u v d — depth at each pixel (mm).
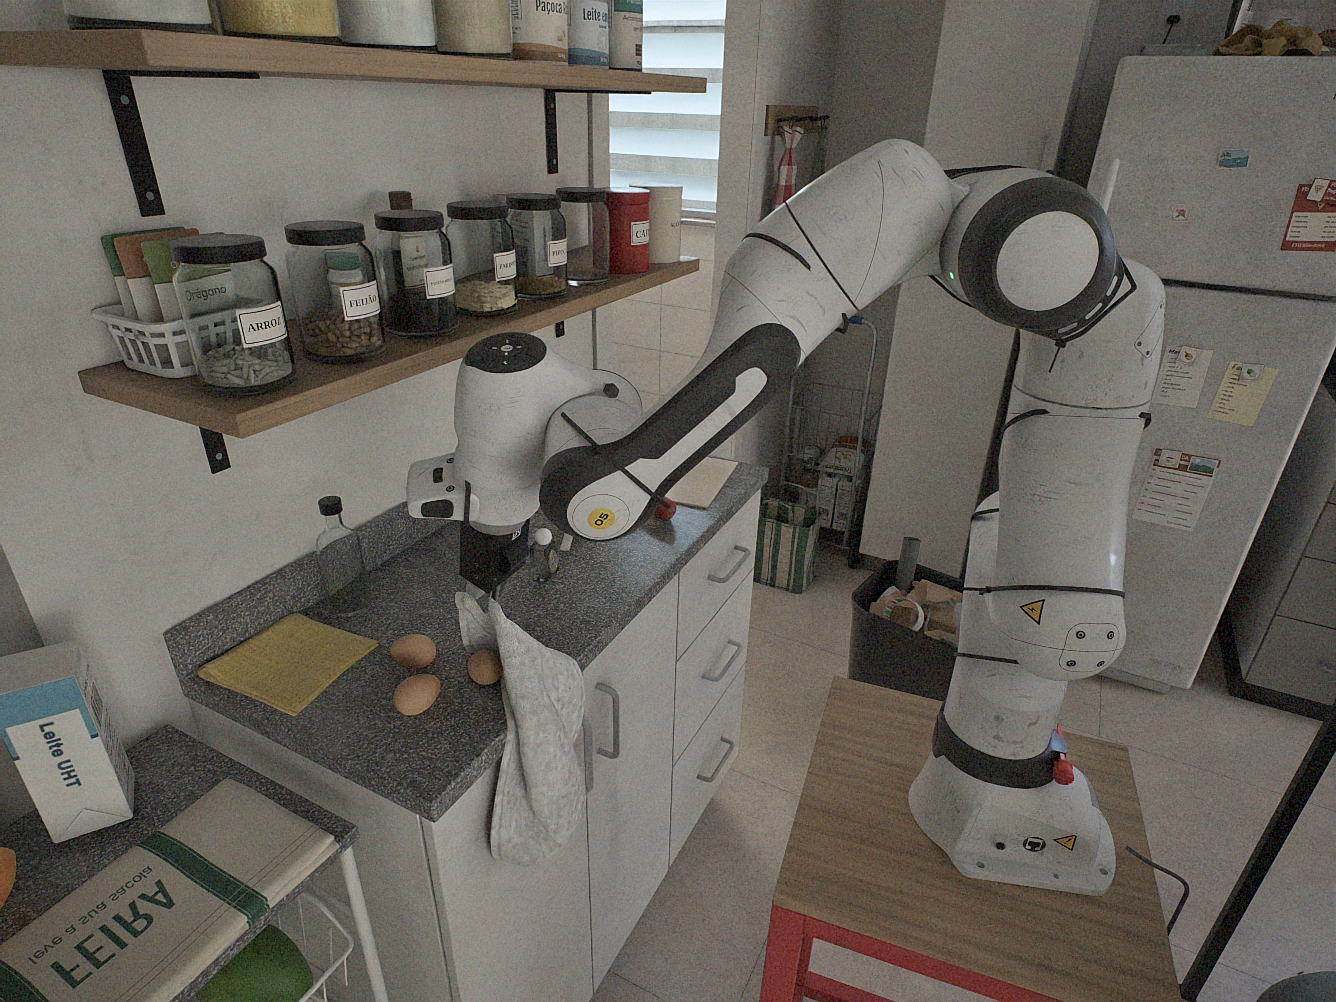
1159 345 633
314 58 696
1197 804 2001
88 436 834
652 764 1429
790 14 2210
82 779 788
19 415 774
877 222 596
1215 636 2650
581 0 1169
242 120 902
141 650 942
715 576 1459
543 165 1400
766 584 2852
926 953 785
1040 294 555
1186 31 2202
